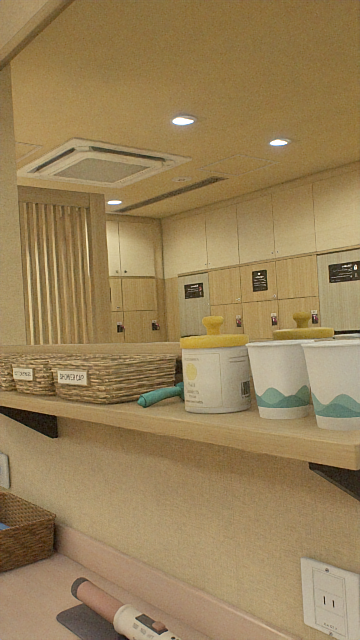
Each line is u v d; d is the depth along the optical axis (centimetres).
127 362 81.7
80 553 116.4
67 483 122.8
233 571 84.5
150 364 84.6
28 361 97.1
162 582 95.4
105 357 98.4
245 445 57.5
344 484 55.5
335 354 53.0
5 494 141.2
